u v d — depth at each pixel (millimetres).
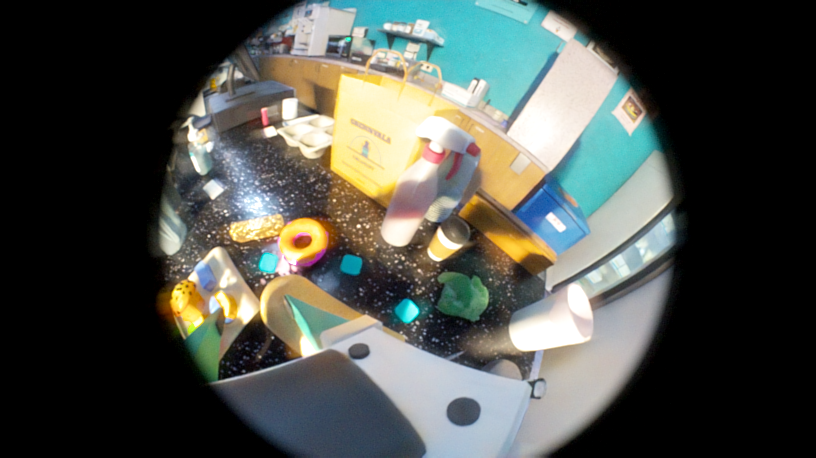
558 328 244
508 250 514
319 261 313
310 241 328
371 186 429
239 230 241
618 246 910
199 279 151
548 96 814
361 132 340
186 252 173
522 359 325
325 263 316
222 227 249
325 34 1254
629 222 859
